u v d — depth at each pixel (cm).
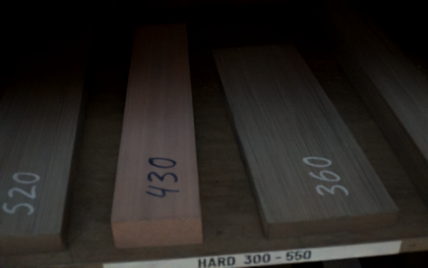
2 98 68.7
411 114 55.8
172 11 93.1
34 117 60.2
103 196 52.3
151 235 45.8
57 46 76.1
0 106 62.4
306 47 80.0
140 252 46.0
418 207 50.2
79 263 45.0
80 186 53.6
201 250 46.1
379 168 55.3
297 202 48.2
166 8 94.3
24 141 56.2
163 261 45.5
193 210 45.8
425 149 50.6
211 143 59.5
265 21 88.6
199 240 46.5
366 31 74.0
